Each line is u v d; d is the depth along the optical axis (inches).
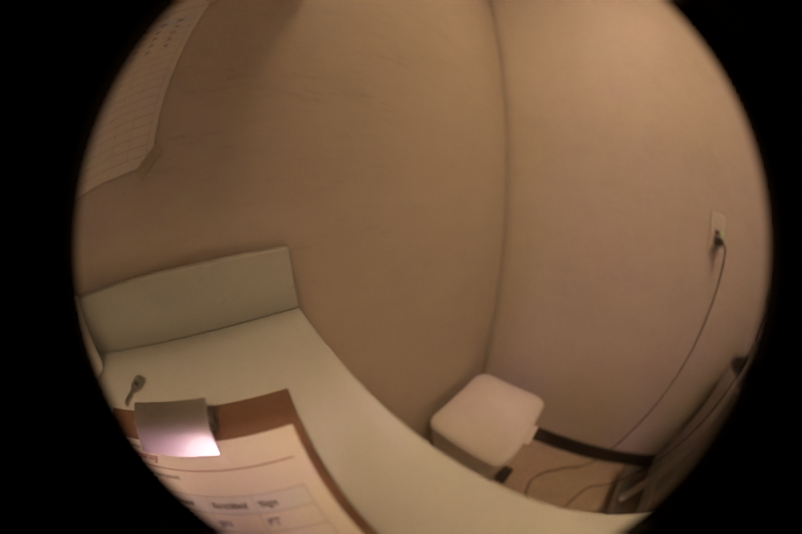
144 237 3.84
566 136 19.72
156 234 4.42
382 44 10.56
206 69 4.00
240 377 4.65
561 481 15.39
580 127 18.18
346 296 12.86
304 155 9.50
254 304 8.02
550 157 21.80
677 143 9.56
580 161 19.33
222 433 2.36
